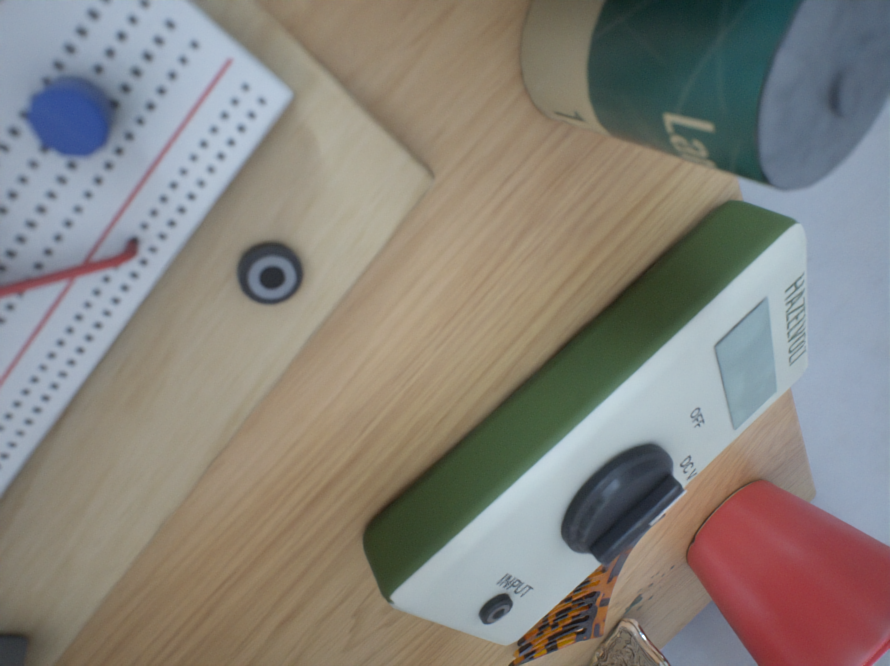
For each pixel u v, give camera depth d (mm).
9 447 81
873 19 66
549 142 124
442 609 151
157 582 134
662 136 86
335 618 180
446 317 135
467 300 136
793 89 65
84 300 76
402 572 142
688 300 146
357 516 158
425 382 143
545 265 143
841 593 249
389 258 119
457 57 103
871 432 436
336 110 88
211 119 72
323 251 100
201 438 107
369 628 194
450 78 105
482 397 158
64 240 71
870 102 75
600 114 96
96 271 70
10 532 97
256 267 92
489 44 105
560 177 130
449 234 123
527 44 105
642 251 160
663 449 163
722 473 288
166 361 96
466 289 134
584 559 181
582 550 165
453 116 109
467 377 150
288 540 149
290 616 167
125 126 68
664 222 158
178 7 64
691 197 158
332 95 86
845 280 511
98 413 94
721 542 300
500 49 106
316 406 130
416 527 148
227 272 93
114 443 99
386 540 150
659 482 159
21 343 75
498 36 105
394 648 211
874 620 236
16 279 70
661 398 150
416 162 100
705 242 155
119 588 129
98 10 61
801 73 64
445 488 151
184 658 153
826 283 521
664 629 400
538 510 148
